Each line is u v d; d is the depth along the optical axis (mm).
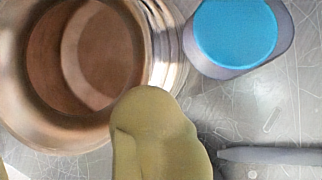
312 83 210
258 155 237
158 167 76
